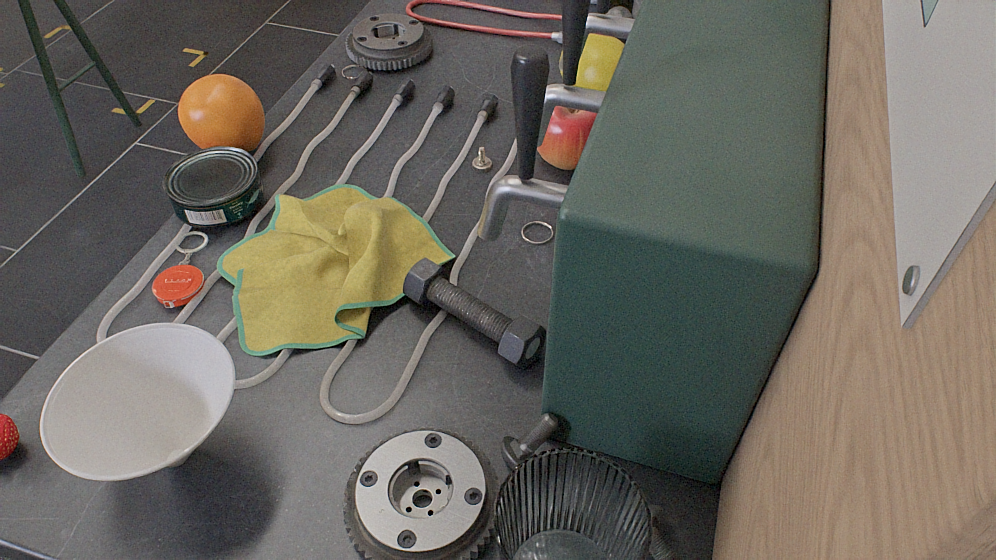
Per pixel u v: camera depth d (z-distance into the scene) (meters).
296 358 0.589
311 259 0.633
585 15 0.487
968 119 0.204
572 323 0.436
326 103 0.833
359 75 0.842
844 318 0.292
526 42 0.922
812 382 0.319
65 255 1.797
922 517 0.179
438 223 0.697
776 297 0.372
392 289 0.630
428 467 0.502
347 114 0.818
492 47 0.914
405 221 0.687
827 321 0.318
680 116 0.436
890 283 0.245
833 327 0.306
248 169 0.698
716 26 0.508
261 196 0.706
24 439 0.541
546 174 0.746
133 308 0.626
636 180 0.396
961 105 0.213
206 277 0.650
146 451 0.516
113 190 1.962
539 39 0.927
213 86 0.705
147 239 1.834
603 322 0.427
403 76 0.870
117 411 0.507
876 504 0.211
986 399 0.161
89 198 1.940
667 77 0.465
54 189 1.965
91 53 1.918
